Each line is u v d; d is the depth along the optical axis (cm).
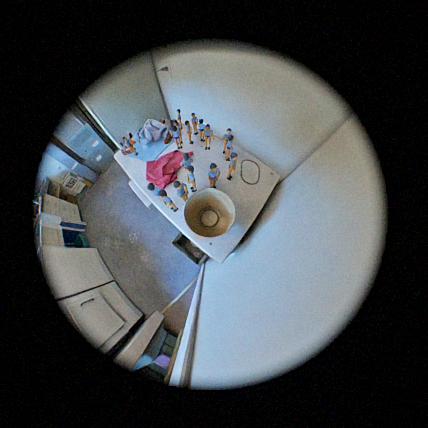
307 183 24.1
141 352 29.3
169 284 102.3
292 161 41.3
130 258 107.8
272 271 16.9
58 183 77.8
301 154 34.4
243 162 47.7
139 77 23.7
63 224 68.0
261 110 30.4
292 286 10.2
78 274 50.3
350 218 6.7
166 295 97.8
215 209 39.8
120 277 98.5
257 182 44.3
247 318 11.7
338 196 10.3
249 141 50.8
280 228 25.9
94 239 109.7
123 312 65.3
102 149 113.0
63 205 77.9
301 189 26.3
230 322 13.5
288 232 21.0
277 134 35.8
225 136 39.0
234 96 30.7
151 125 47.4
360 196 5.7
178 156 46.8
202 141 51.6
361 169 5.7
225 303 20.5
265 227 36.8
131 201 129.7
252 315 11.6
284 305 8.8
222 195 32.1
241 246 46.6
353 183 7.3
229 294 22.9
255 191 43.2
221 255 35.7
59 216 63.0
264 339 6.4
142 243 114.5
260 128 39.2
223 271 41.1
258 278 19.0
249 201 41.8
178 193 29.3
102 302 53.2
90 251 88.3
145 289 97.7
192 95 39.8
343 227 7.4
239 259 37.0
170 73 26.9
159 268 107.3
